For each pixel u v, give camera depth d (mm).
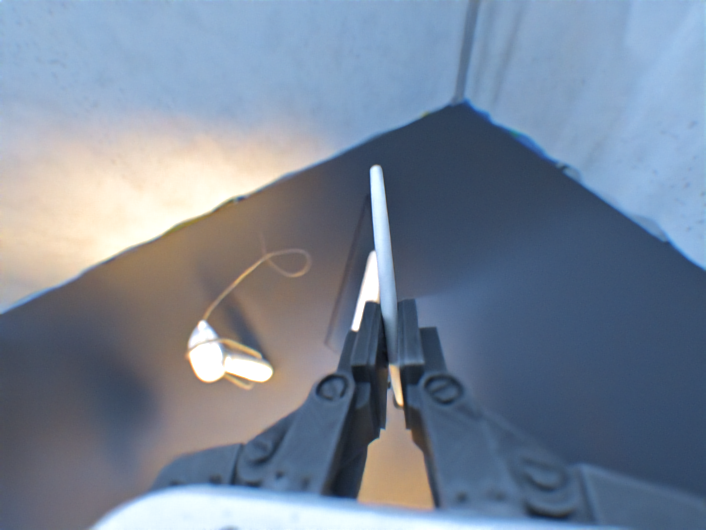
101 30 473
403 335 81
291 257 692
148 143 644
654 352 434
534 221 601
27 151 558
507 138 750
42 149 570
